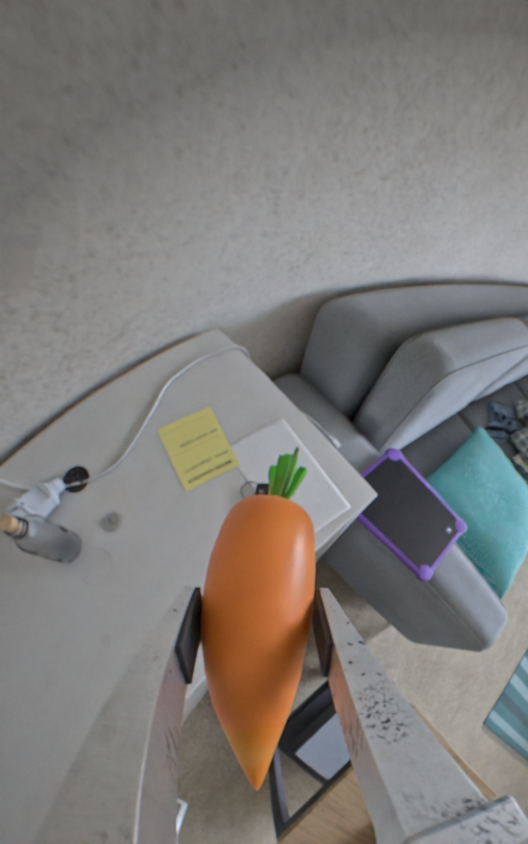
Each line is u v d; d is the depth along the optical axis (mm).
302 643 95
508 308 567
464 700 1466
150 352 194
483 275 528
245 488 294
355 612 1150
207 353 233
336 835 445
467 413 921
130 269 96
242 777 885
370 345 371
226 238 133
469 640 749
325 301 347
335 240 221
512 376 824
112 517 202
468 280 526
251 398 281
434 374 394
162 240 94
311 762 815
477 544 795
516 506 852
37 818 131
